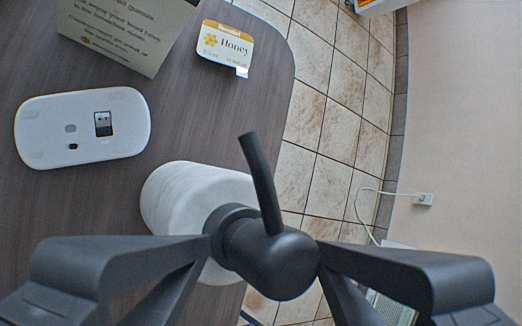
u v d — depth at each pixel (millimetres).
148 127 197
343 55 1397
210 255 125
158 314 73
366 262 64
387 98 1638
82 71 187
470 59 1162
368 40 1523
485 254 942
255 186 89
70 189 189
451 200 1195
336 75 1370
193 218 129
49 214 181
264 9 1124
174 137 230
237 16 251
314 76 1288
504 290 784
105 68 196
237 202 140
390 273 52
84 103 172
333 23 1353
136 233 218
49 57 171
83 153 177
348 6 1423
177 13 135
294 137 1241
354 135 1463
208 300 254
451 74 1287
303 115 1262
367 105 1519
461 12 1197
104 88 178
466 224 1083
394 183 1559
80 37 175
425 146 1410
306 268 90
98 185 200
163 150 226
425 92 1456
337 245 86
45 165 165
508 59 921
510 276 780
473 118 1138
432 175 1334
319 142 1325
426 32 1469
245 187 142
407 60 1602
